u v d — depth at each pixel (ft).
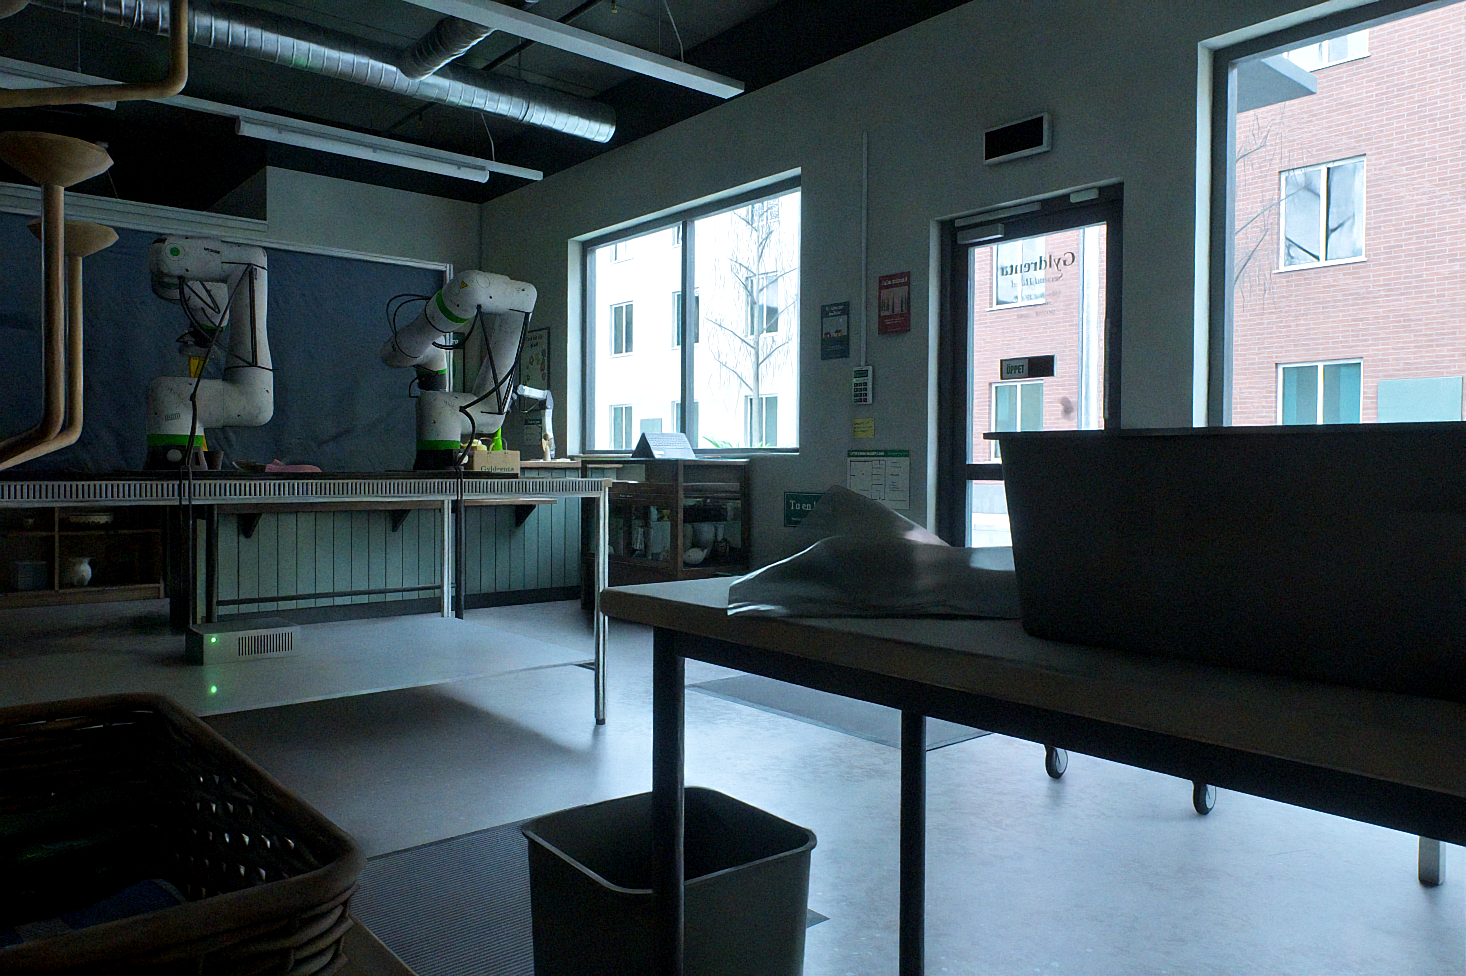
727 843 4.112
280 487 9.293
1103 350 14.185
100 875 1.920
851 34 17.585
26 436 2.735
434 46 16.833
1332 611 1.677
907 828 3.610
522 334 10.795
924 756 3.612
